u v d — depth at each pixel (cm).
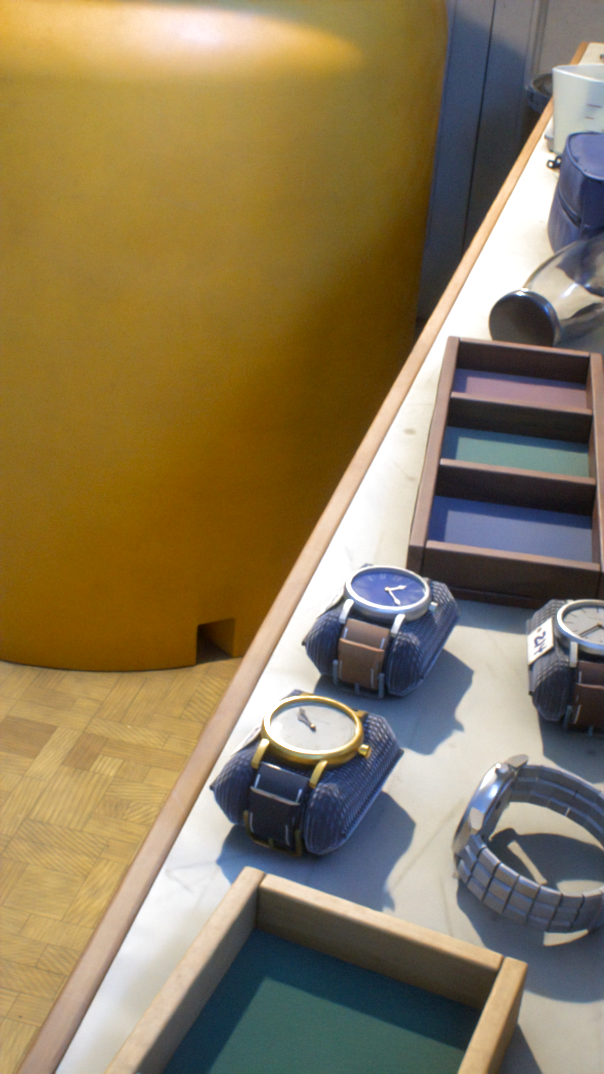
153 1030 41.5
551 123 155.8
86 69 169.5
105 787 189.6
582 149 112.6
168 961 47.3
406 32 189.3
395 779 56.4
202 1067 42.8
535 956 48.7
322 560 70.8
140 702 206.4
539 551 71.6
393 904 50.4
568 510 75.3
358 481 78.5
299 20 175.9
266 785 51.1
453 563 67.6
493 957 45.0
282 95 177.5
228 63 172.7
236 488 202.6
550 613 62.3
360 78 183.9
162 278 183.4
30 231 179.4
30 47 168.9
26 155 174.8
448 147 327.2
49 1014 45.1
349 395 208.7
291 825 50.7
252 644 64.0
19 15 168.3
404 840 53.3
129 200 177.6
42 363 188.0
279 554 212.6
